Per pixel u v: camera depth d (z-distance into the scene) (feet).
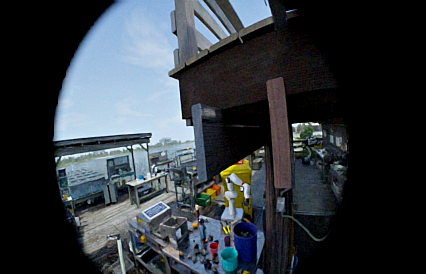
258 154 31.873
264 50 1.552
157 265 7.287
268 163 4.461
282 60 1.448
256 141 3.731
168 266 5.558
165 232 5.972
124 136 20.409
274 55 1.492
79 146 15.747
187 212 14.830
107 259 8.600
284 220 4.266
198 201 15.924
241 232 5.021
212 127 1.748
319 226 8.786
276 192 4.317
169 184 25.738
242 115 2.822
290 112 3.694
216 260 4.707
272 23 1.399
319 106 3.227
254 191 17.514
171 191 22.006
